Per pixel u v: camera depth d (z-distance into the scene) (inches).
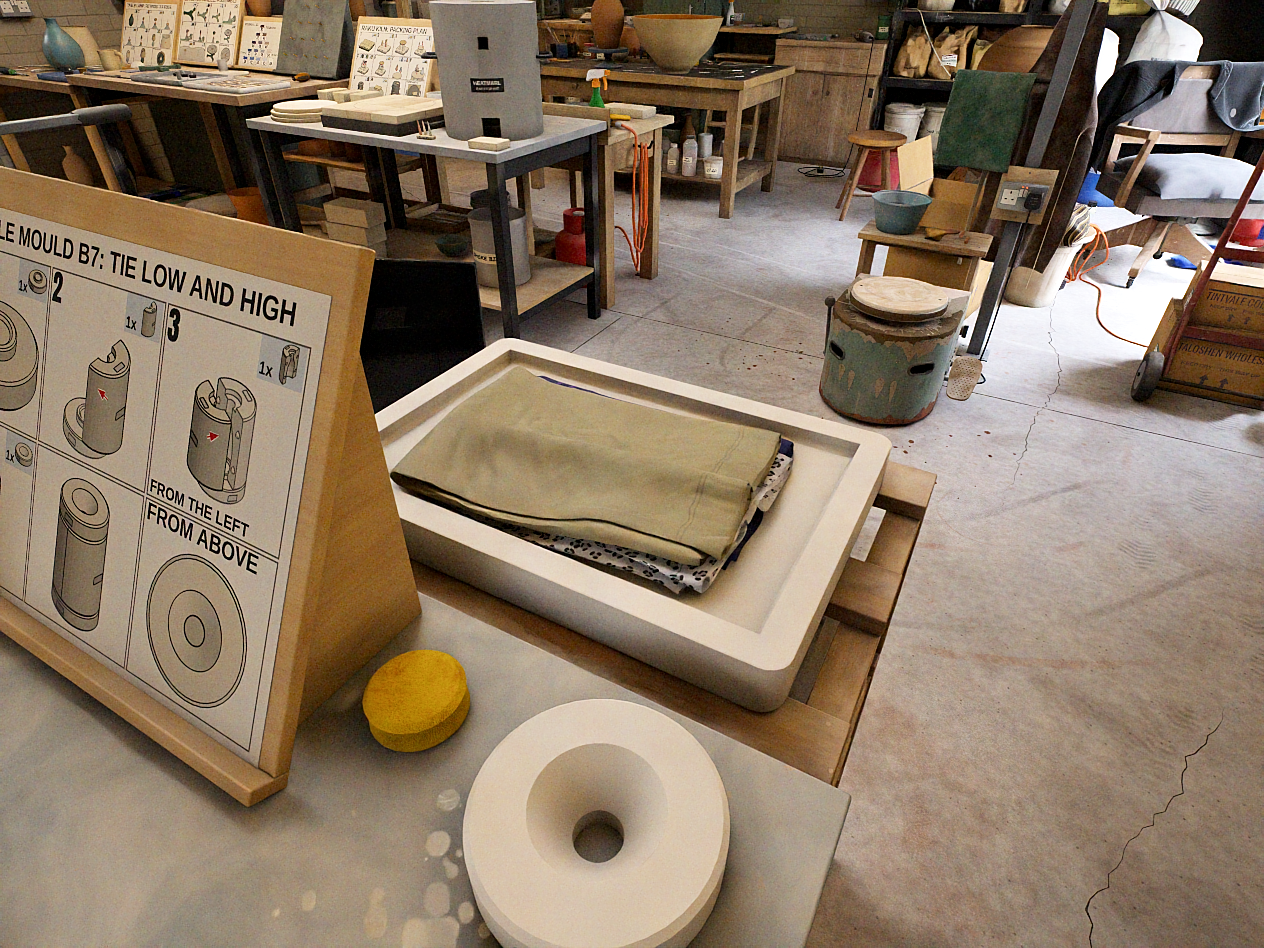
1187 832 50.77
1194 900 47.08
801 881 16.13
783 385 104.93
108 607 19.92
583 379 34.92
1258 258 90.96
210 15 131.77
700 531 23.93
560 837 15.99
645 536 23.53
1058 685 61.10
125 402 18.95
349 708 19.84
